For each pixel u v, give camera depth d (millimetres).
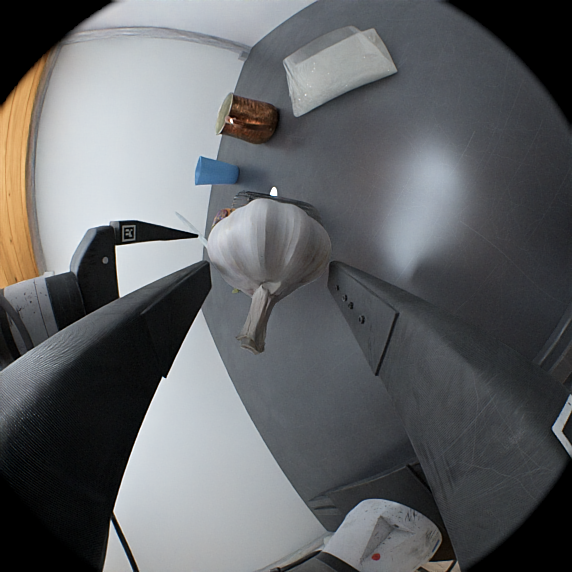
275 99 290
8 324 50
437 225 133
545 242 55
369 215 189
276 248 79
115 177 446
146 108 367
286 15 179
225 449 434
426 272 148
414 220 150
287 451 377
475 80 51
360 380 216
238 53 363
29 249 552
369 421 203
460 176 105
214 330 732
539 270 62
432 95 94
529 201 60
